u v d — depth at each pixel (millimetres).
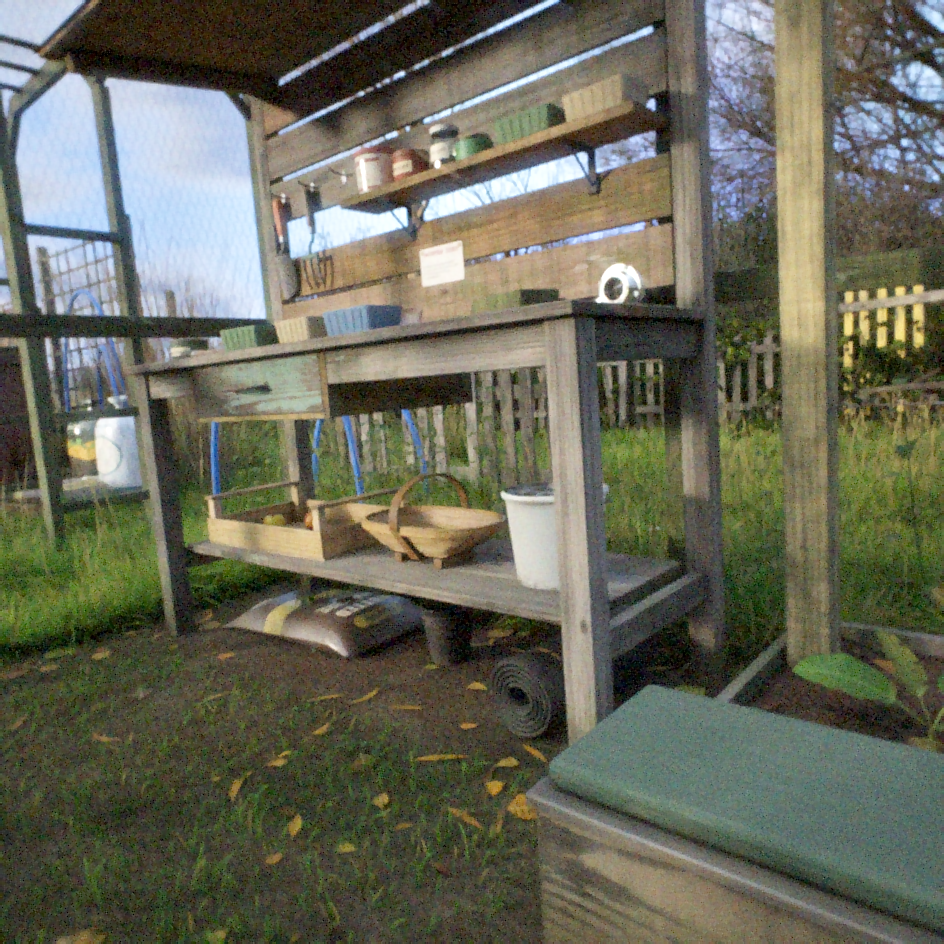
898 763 748
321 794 1239
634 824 735
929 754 760
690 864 678
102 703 1687
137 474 4610
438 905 955
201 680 1783
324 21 1974
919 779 718
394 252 1999
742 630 1727
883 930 577
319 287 2231
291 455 2451
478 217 1792
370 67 1960
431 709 1532
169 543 2099
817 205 1191
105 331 2237
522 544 1425
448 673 1716
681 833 704
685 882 702
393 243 1996
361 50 1974
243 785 1285
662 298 1649
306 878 1027
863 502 3063
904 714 1135
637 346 1276
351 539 1854
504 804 1171
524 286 1731
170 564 2103
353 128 2036
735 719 865
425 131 1865
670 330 1374
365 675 1740
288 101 2204
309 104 2143
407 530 1601
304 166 2200
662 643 1744
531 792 805
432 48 1812
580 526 1139
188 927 948
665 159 1462
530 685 1345
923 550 2297
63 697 1739
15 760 1440
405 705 1560
